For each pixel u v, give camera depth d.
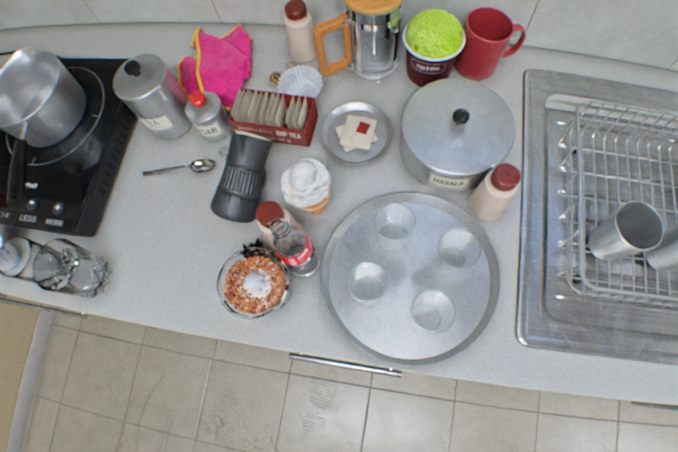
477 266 0.620
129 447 1.422
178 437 1.423
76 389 1.497
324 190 0.582
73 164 0.663
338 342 0.605
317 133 0.711
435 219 0.647
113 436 1.437
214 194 0.624
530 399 1.376
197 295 0.642
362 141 0.682
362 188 0.675
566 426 1.339
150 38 0.810
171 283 0.651
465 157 0.600
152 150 0.727
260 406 1.437
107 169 0.682
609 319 0.588
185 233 0.675
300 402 1.431
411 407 1.400
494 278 0.604
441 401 1.398
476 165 0.596
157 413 1.453
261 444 1.399
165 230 0.679
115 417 1.457
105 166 0.675
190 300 0.641
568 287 0.607
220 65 0.745
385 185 0.673
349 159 0.689
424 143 0.612
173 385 1.479
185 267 0.657
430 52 0.629
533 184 0.652
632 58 0.700
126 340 1.541
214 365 1.490
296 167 0.548
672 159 0.654
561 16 0.651
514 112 0.696
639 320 0.583
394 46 0.671
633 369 0.560
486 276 0.614
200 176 0.704
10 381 1.389
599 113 0.684
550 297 0.605
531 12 0.658
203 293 0.642
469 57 0.673
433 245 0.634
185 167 0.711
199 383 1.475
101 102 0.697
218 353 1.502
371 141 0.690
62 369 1.524
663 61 0.686
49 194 0.650
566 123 0.629
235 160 0.592
